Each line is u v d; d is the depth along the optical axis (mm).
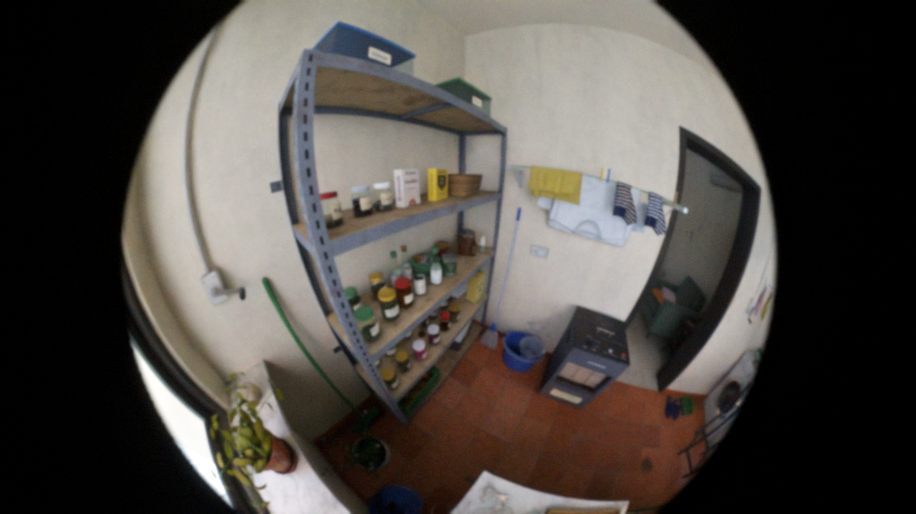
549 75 729
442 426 1031
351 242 427
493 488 305
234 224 356
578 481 449
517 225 1273
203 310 261
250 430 140
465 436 958
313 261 660
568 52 560
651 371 1019
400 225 550
